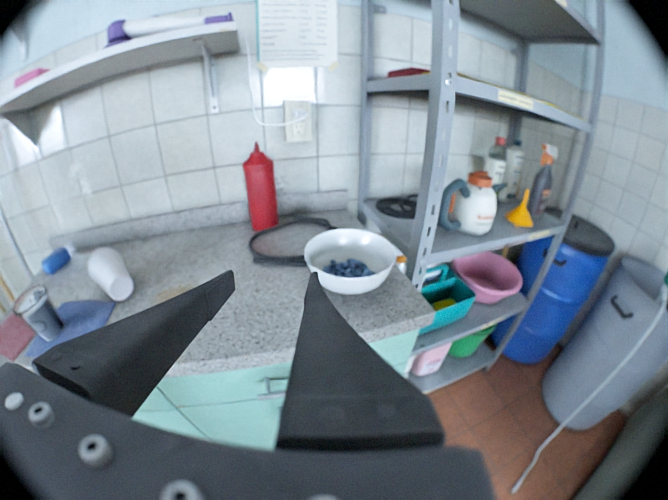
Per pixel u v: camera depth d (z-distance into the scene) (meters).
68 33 0.326
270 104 0.619
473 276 1.068
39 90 0.287
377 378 0.063
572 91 0.822
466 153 0.856
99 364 0.057
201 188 0.680
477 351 1.155
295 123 0.635
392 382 0.061
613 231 0.848
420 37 0.603
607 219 0.877
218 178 0.681
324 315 0.103
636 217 0.705
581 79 0.800
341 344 0.081
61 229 0.578
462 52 0.650
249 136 0.648
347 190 0.794
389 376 0.064
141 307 0.424
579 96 0.848
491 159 0.772
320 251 0.529
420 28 0.587
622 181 0.753
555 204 1.194
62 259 0.530
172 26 0.364
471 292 0.837
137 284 0.484
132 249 0.614
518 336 1.124
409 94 0.686
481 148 0.861
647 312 0.458
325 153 0.731
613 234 0.850
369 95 0.664
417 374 1.067
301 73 0.596
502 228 0.662
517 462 0.707
